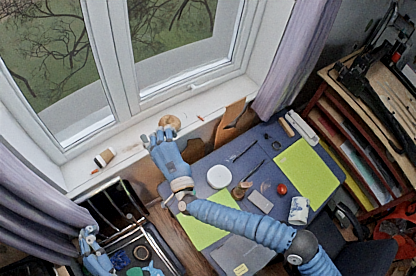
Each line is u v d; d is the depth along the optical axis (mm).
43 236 523
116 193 1134
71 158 915
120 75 775
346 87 1212
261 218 599
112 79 761
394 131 1016
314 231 1242
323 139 1814
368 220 1702
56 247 581
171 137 806
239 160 1231
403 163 983
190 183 769
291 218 1005
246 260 924
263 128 1368
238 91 1269
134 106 976
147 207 1674
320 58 1579
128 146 1004
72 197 834
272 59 1111
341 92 1212
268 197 1131
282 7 862
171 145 781
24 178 411
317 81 2061
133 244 1104
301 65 972
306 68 1020
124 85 837
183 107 1160
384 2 1546
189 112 1147
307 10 714
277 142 1310
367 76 1302
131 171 1093
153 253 1094
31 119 602
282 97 1193
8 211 391
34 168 592
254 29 1046
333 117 1477
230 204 1089
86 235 605
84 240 611
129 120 1016
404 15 2384
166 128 838
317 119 1685
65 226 617
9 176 333
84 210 834
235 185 1150
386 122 1051
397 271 1383
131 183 1198
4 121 448
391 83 1355
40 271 561
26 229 434
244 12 924
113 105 888
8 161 365
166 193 1085
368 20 1651
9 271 505
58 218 541
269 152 1280
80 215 698
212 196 1102
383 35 1886
